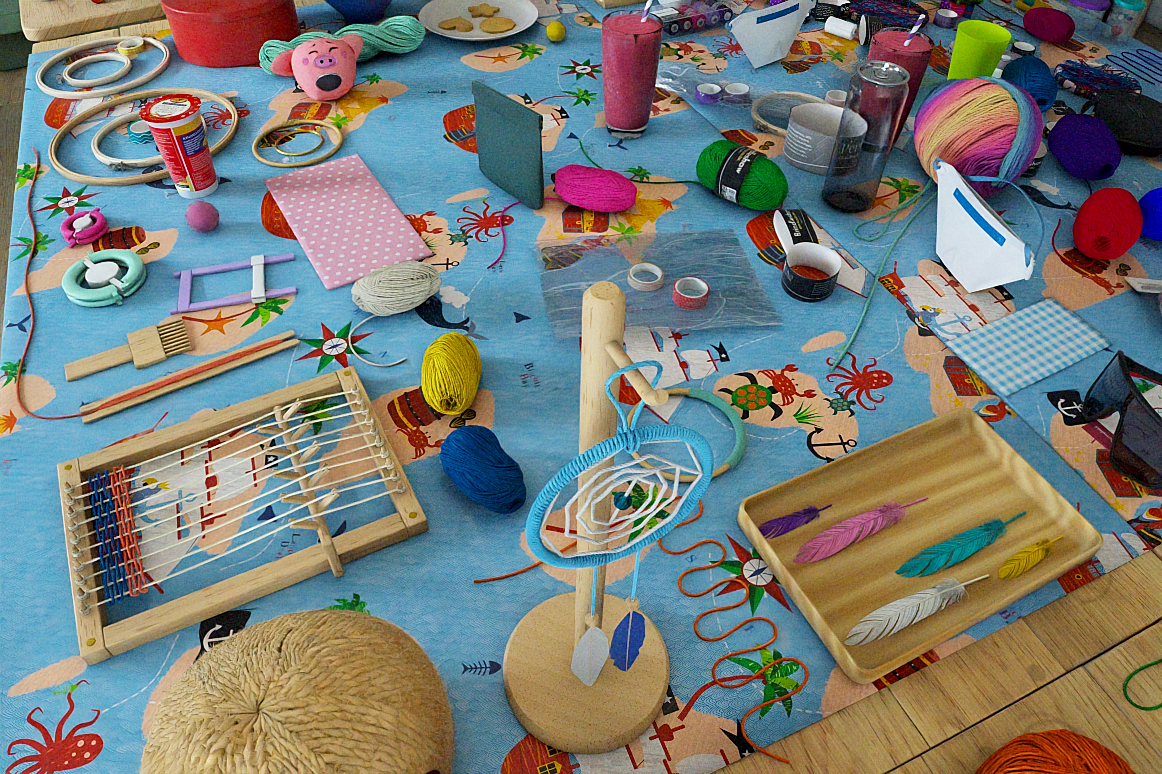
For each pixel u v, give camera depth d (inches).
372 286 32.46
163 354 31.74
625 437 14.12
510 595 25.22
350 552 25.53
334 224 37.94
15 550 25.73
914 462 28.97
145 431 29.30
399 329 33.30
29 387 30.63
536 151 36.85
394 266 33.17
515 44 51.80
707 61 50.78
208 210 36.69
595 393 14.49
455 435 27.27
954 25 55.75
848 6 55.18
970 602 25.18
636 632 20.08
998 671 23.86
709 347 33.00
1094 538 26.21
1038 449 29.72
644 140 43.94
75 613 23.64
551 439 29.53
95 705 22.41
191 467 28.25
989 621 24.91
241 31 47.70
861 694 23.26
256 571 24.82
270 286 34.98
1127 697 23.24
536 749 22.03
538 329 33.49
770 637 24.44
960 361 32.81
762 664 23.85
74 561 24.31
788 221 37.22
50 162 41.54
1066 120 42.86
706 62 50.68
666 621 24.74
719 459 29.08
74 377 30.85
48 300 34.10
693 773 21.68
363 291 32.44
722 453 29.27
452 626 24.46
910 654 23.16
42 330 32.82
